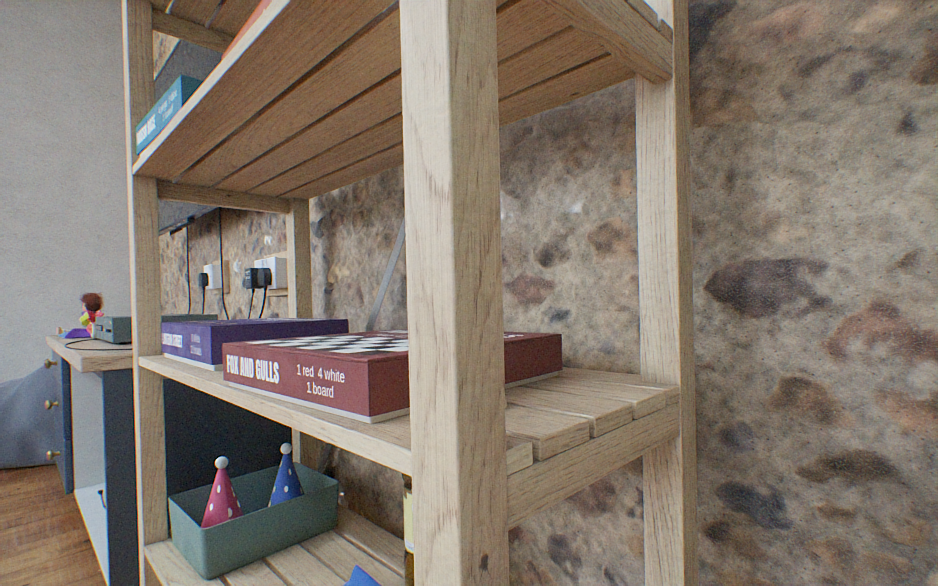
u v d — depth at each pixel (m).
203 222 1.873
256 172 0.884
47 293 2.482
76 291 2.566
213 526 0.767
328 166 0.856
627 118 0.592
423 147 0.265
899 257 0.415
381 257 0.991
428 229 0.264
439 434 0.261
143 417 0.886
